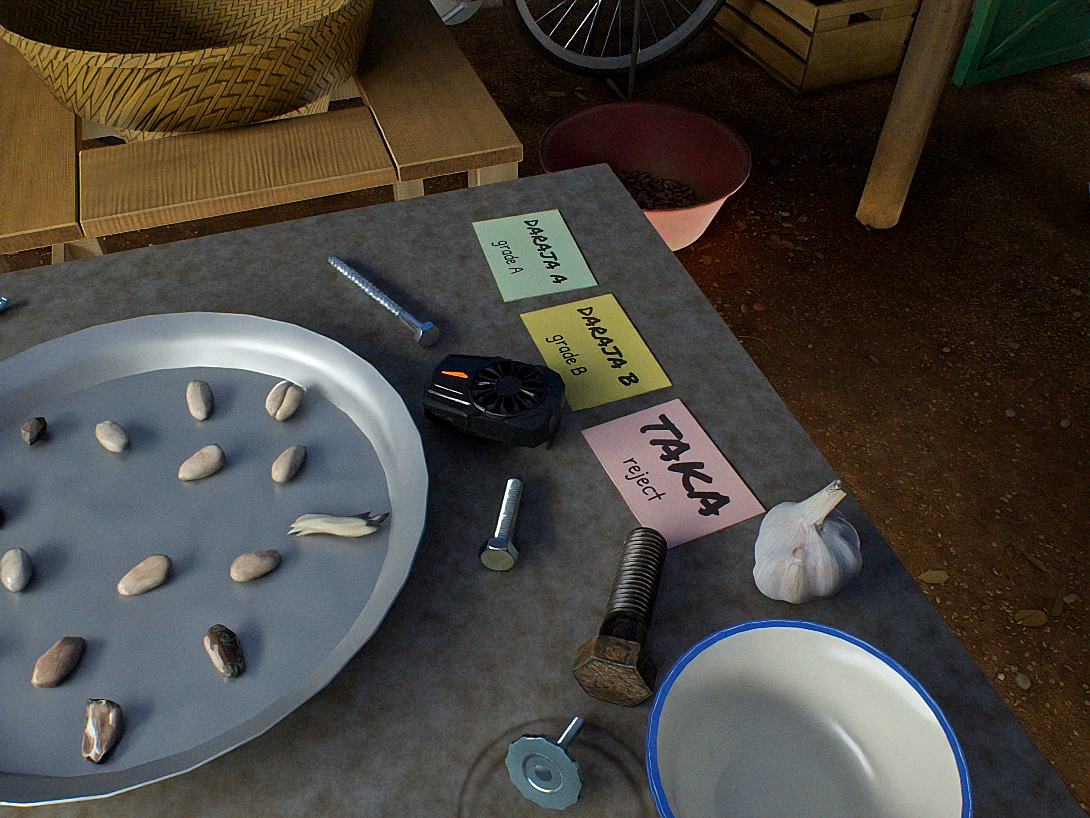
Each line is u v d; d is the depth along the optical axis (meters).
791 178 2.252
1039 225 2.129
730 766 0.431
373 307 0.661
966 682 0.465
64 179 1.023
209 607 0.487
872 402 1.727
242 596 0.492
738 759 0.434
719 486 0.550
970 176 2.269
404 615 0.488
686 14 2.896
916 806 0.393
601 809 0.420
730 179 2.052
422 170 1.063
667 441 0.574
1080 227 2.126
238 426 0.576
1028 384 1.765
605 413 0.592
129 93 1.019
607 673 0.436
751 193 2.205
